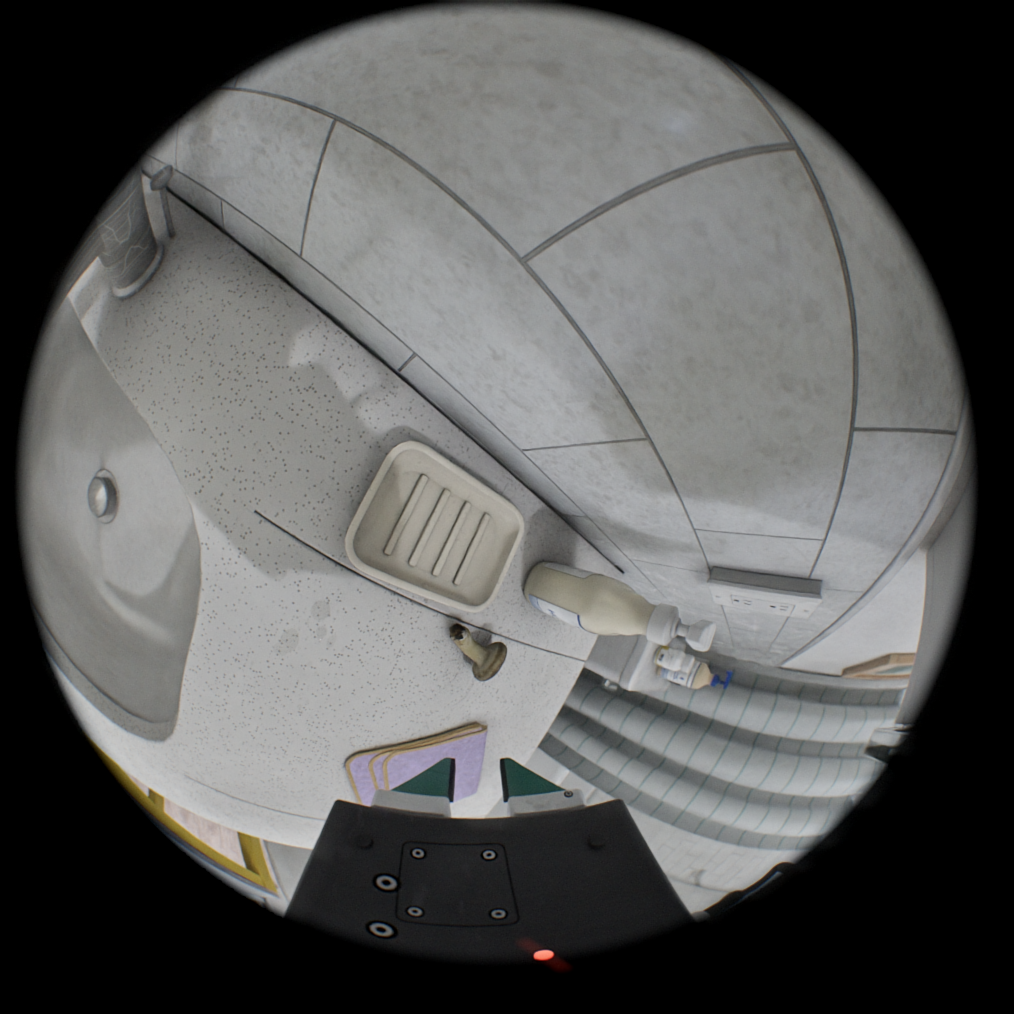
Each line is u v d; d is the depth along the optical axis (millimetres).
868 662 175
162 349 91
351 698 170
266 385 142
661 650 580
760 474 106
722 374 82
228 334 121
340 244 102
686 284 64
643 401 116
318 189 71
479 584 228
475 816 235
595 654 643
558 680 306
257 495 142
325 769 145
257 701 126
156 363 89
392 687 191
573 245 72
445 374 173
